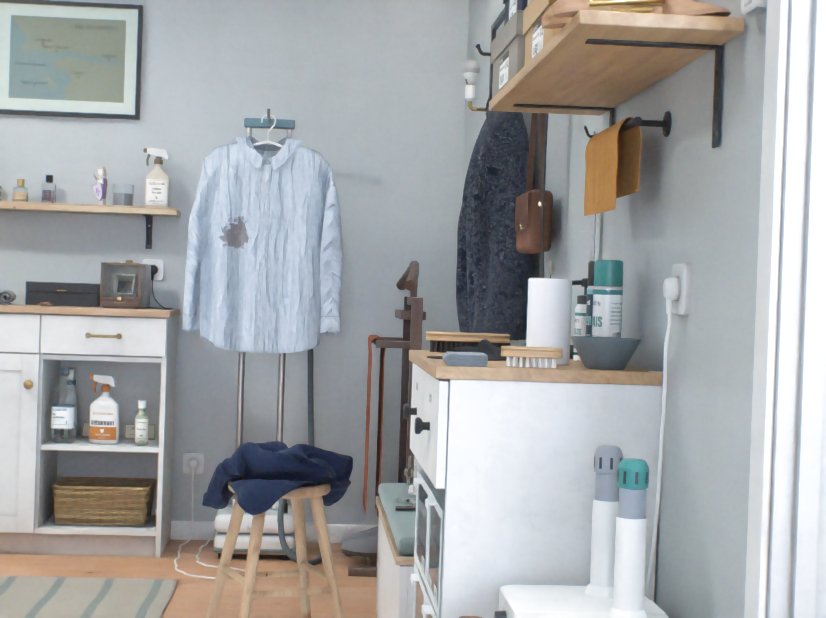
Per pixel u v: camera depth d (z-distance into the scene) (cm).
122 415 549.3
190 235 508.2
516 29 258.2
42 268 548.6
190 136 551.9
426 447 254.1
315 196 513.0
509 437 235.3
